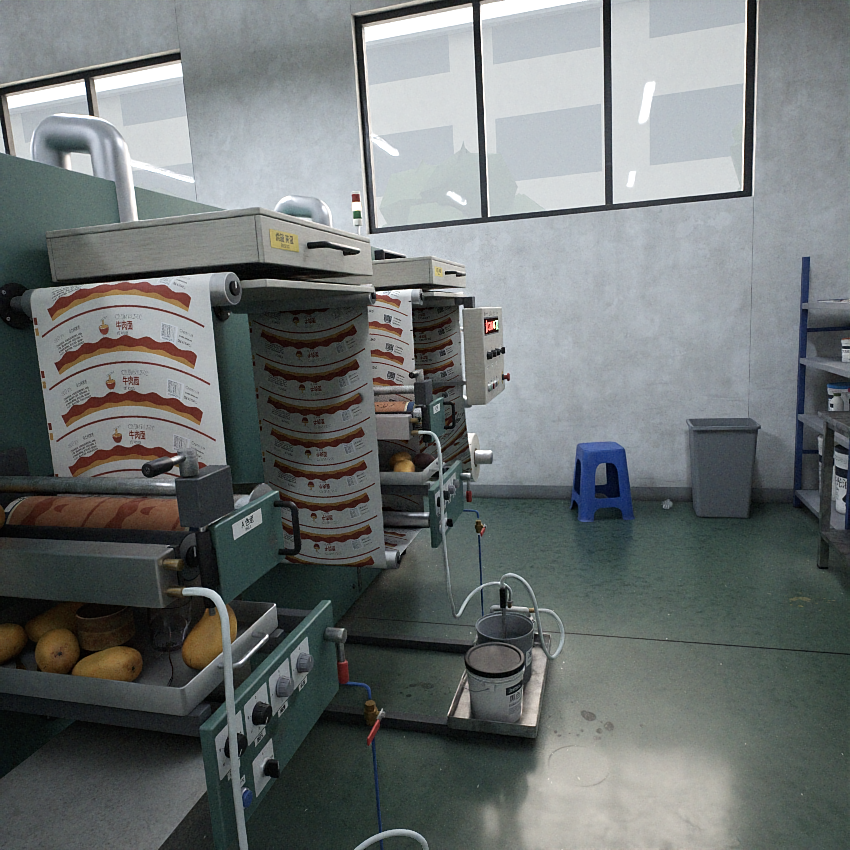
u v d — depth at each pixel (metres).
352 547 2.071
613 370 4.494
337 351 1.966
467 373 2.553
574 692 2.357
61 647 1.026
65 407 1.279
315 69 4.684
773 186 4.041
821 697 2.240
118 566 0.956
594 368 4.526
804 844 1.647
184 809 1.086
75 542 1.026
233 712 0.933
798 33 3.867
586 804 1.823
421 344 3.191
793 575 3.224
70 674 1.055
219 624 1.034
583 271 4.432
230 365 2.057
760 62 3.944
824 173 3.956
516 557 3.679
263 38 4.747
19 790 1.156
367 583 3.198
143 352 1.210
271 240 1.247
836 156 3.924
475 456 3.432
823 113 3.903
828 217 3.991
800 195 4.010
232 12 4.775
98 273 1.326
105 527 1.144
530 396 4.681
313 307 1.913
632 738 2.088
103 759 1.226
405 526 2.455
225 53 4.844
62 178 1.428
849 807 1.756
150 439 1.236
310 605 2.586
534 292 4.545
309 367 2.000
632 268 4.345
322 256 1.472
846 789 1.820
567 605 3.048
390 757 2.068
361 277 2.486
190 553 1.034
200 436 1.204
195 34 4.881
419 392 2.151
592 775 1.934
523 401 4.701
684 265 4.256
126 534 1.060
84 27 5.118
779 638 2.641
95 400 1.256
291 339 2.000
